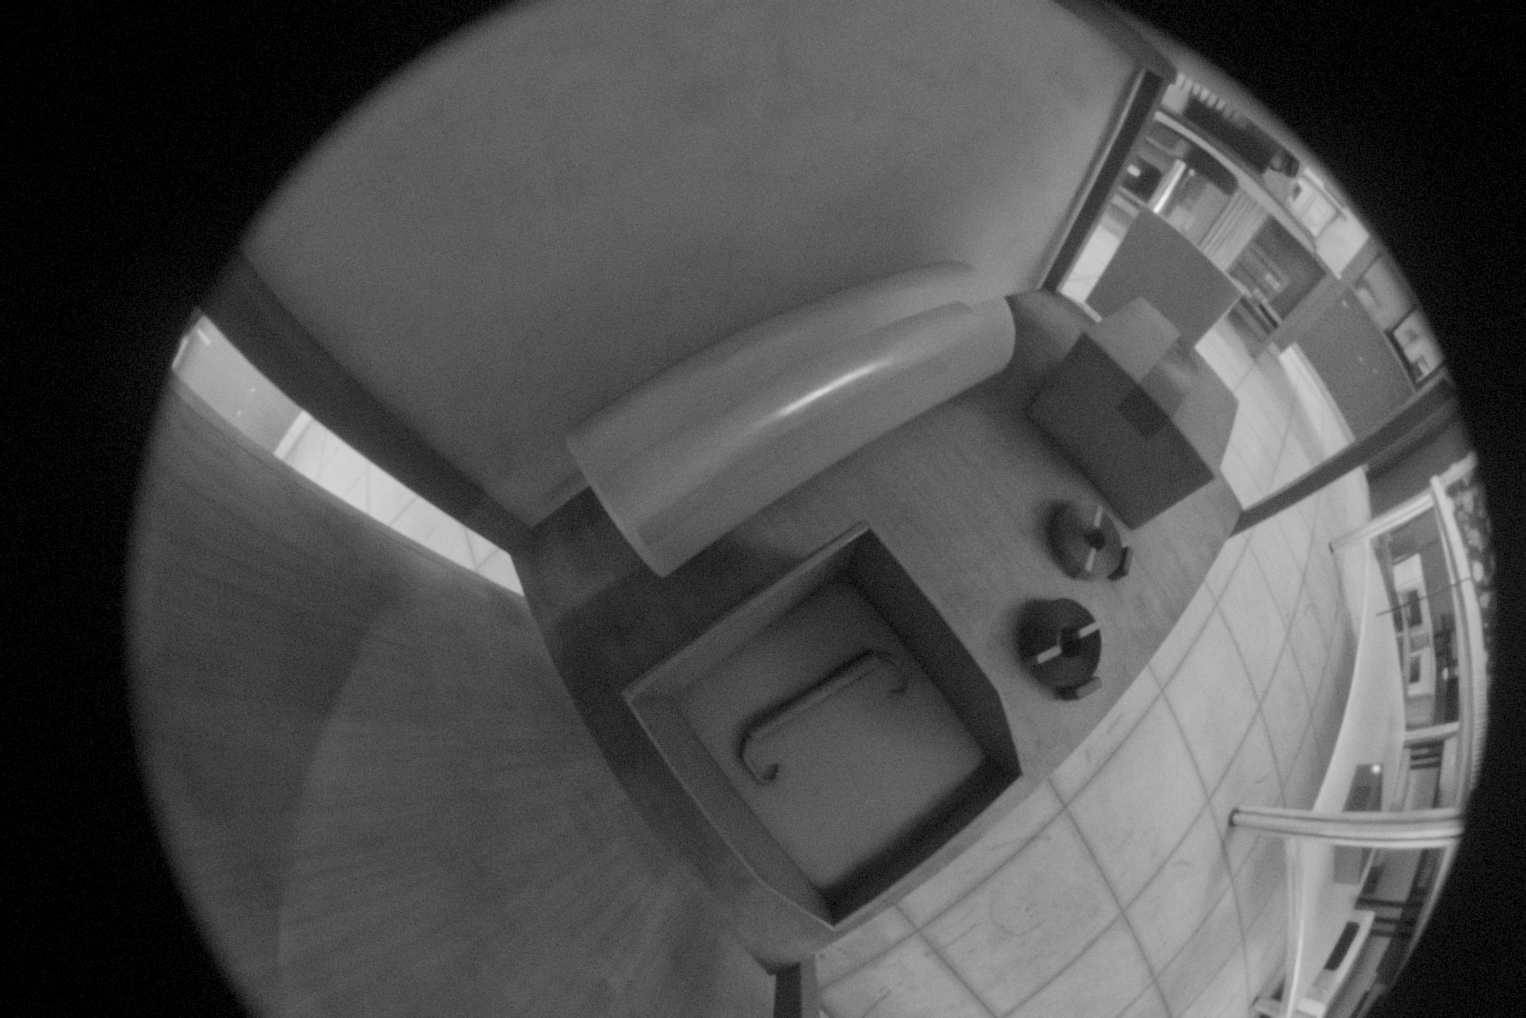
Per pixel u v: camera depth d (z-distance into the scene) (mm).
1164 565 409
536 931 193
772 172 209
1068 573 400
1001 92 145
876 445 422
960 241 377
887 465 417
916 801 347
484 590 408
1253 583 704
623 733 354
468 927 144
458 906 149
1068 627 369
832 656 372
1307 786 584
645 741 353
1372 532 510
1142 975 502
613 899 298
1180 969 494
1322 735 618
